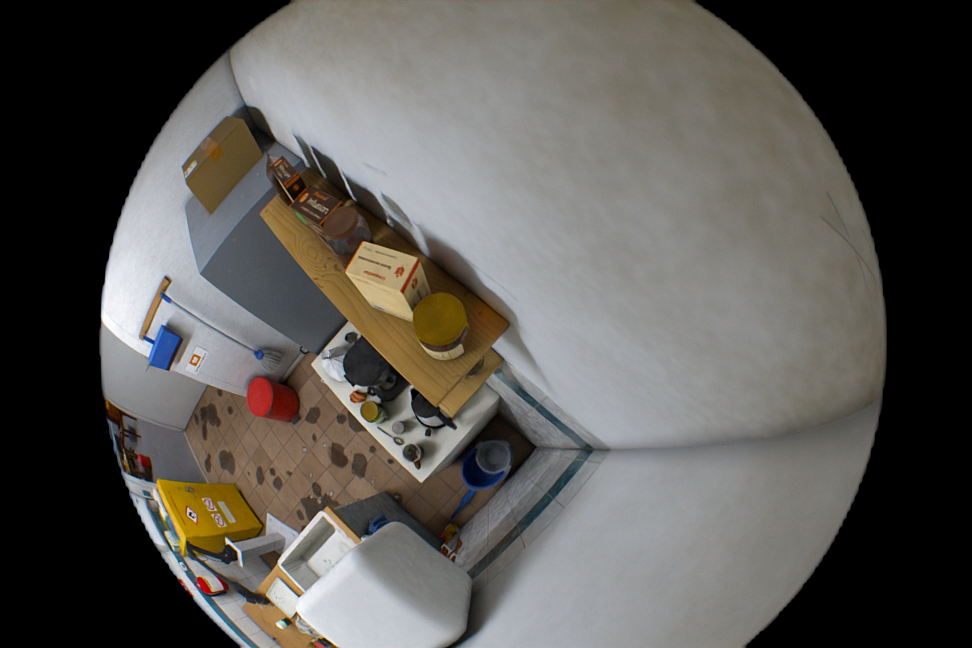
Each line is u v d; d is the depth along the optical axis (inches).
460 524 82.95
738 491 10.12
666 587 9.26
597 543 18.79
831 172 2.00
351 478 85.74
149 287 29.53
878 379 2.20
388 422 56.99
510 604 20.01
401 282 19.32
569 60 5.59
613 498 22.80
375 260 19.76
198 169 20.98
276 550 75.40
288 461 86.01
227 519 60.70
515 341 27.80
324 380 58.85
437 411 49.26
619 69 4.98
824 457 5.37
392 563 21.31
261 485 82.74
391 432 56.50
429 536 77.96
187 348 48.36
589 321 16.26
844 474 3.31
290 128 23.68
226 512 63.01
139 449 75.51
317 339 58.20
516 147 9.98
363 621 17.02
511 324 25.18
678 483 15.95
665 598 8.61
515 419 71.60
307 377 93.88
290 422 89.65
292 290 44.27
